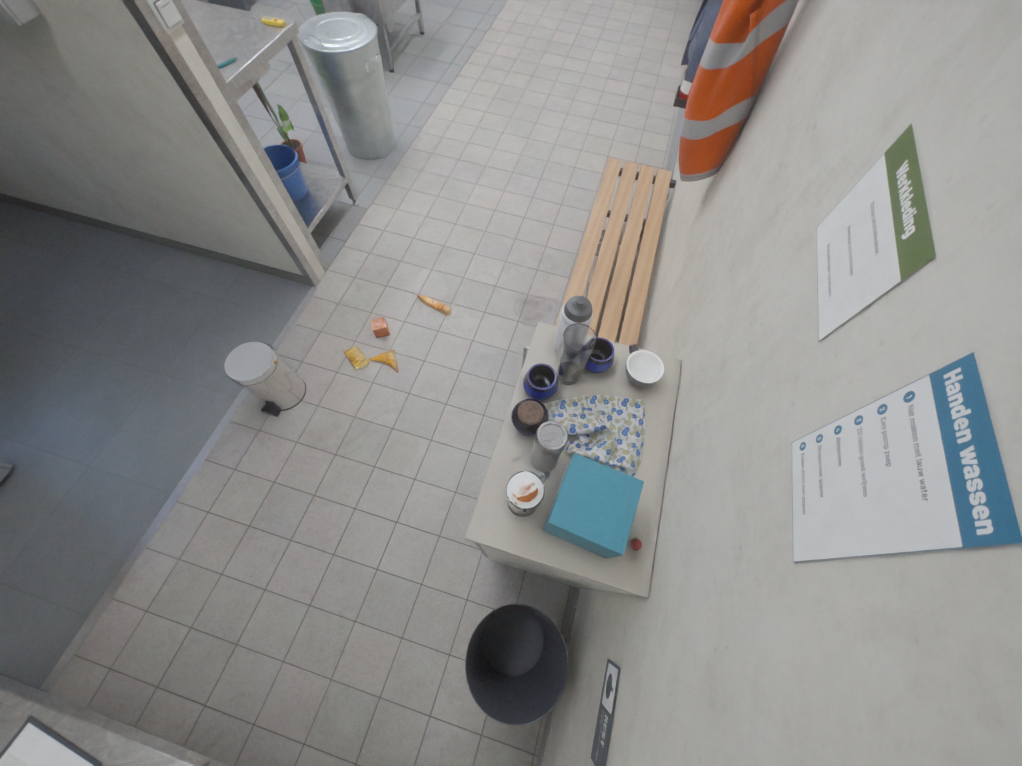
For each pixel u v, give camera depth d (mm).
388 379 1996
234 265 2268
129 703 1412
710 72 1007
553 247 2419
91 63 1358
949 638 267
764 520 505
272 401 1809
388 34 3392
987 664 243
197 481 1749
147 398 1905
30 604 1529
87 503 1693
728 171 1144
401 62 3217
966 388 300
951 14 433
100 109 1532
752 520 531
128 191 1955
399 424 1897
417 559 1648
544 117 2974
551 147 2826
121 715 1397
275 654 1490
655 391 1006
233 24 1674
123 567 1593
